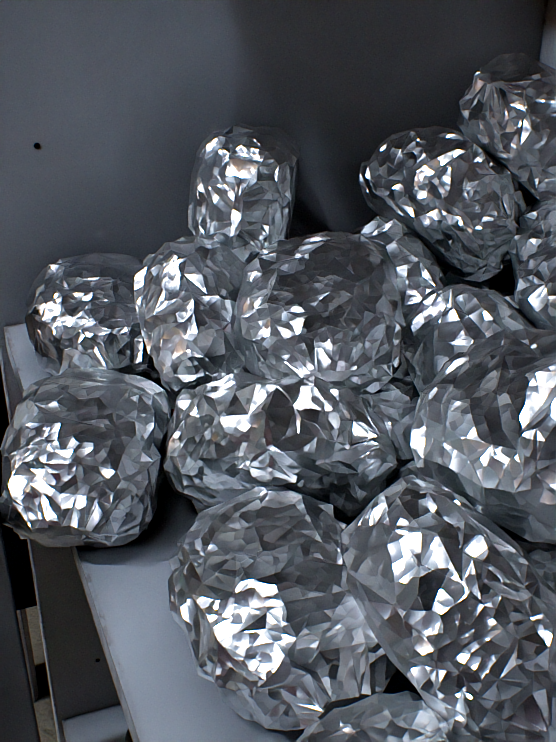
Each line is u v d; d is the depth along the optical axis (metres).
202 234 0.546
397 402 0.476
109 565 0.450
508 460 0.353
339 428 0.418
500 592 0.316
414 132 0.561
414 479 0.363
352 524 0.362
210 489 0.442
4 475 0.445
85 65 0.564
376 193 0.570
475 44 0.640
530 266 0.467
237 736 0.376
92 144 0.587
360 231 0.572
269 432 0.416
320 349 0.447
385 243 0.550
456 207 0.527
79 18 0.551
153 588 0.438
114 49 0.566
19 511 0.437
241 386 0.439
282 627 0.357
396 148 0.559
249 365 0.474
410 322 0.484
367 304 0.456
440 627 0.318
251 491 0.421
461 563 0.327
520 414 0.357
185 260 0.519
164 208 0.621
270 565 0.377
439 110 0.654
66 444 0.441
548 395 0.358
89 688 0.788
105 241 0.618
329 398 0.423
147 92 0.583
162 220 0.624
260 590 0.368
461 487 0.371
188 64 0.584
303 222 0.658
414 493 0.353
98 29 0.558
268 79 0.604
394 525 0.344
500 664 0.312
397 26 0.617
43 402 0.462
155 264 0.530
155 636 0.416
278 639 0.357
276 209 0.541
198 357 0.496
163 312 0.507
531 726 0.311
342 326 0.447
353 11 0.603
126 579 0.443
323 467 0.414
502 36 0.644
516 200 0.538
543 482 0.346
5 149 0.571
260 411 0.420
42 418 0.451
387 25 0.614
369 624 0.342
